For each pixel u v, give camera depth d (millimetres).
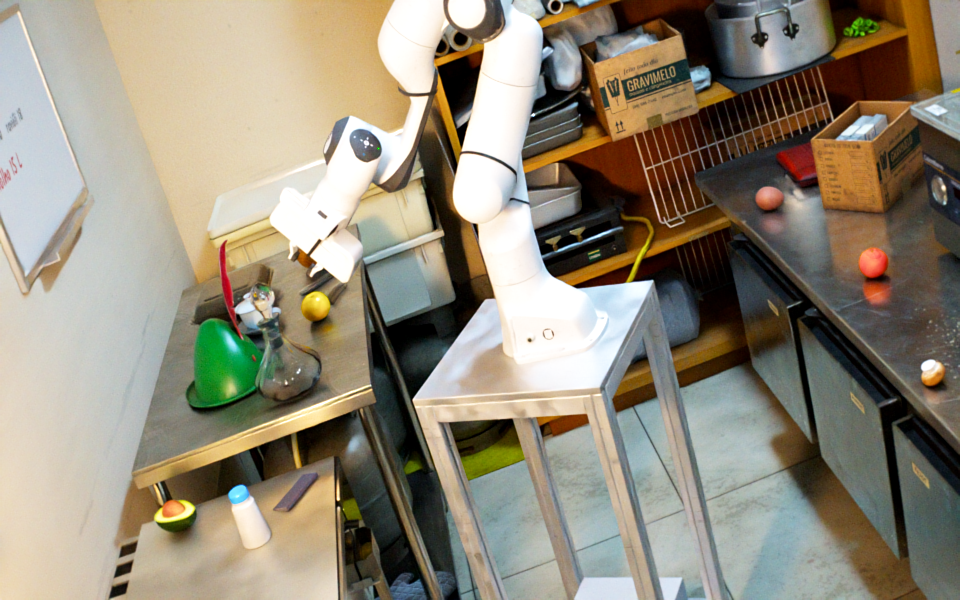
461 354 2400
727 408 3686
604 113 3473
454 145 3493
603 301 2399
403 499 2519
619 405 3886
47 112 2819
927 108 2450
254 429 2402
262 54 3797
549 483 2727
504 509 3609
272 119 3873
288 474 2420
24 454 2101
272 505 2328
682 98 3443
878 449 2338
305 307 2771
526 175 3929
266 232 3619
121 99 3673
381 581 2539
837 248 2790
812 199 3086
